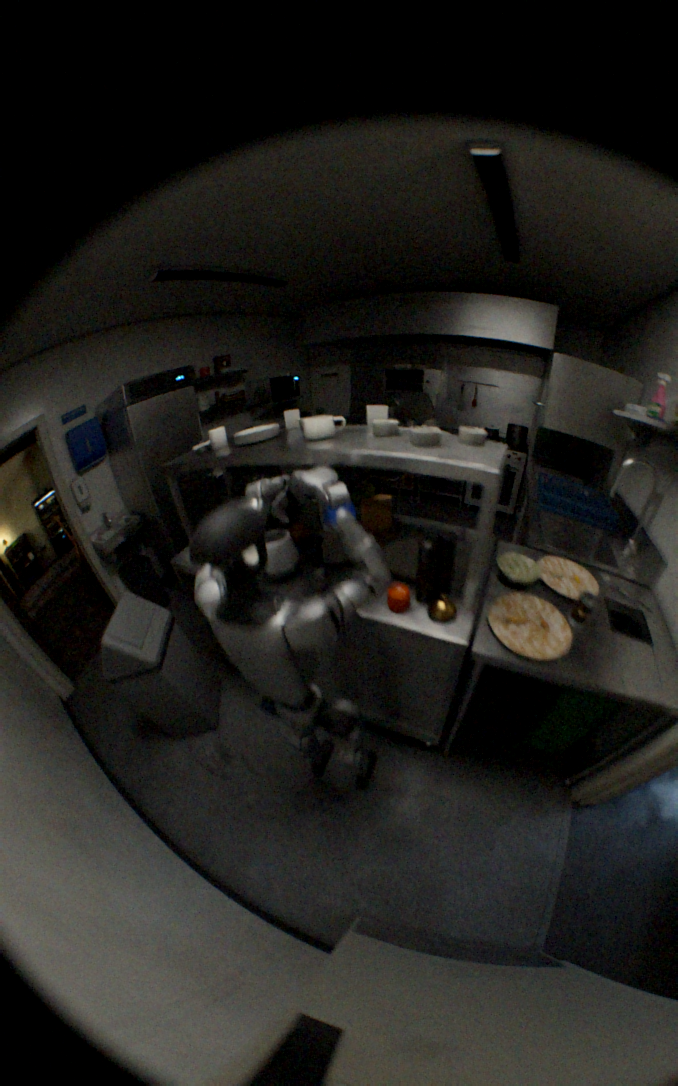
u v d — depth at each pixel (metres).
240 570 0.482
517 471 2.758
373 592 0.605
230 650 0.532
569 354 2.004
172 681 1.055
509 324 1.473
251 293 1.095
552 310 1.247
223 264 0.516
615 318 1.189
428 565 0.759
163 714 1.160
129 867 0.455
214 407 1.908
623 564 1.190
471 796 1.300
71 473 0.917
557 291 1.092
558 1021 0.194
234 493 1.208
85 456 0.932
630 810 1.190
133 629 0.902
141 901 0.350
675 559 0.913
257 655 0.513
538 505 1.545
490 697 1.691
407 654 0.903
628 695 0.704
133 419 0.953
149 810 1.001
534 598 0.927
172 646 1.111
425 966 0.508
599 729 1.284
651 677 0.744
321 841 1.105
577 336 1.800
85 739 1.099
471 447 0.683
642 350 1.002
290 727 1.485
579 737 1.253
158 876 0.549
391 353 2.571
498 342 2.086
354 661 1.037
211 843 0.989
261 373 2.252
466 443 0.696
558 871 1.019
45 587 2.284
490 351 2.286
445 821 1.214
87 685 1.411
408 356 2.566
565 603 0.947
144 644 0.923
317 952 0.660
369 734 1.501
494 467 0.556
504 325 1.493
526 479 2.019
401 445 0.649
